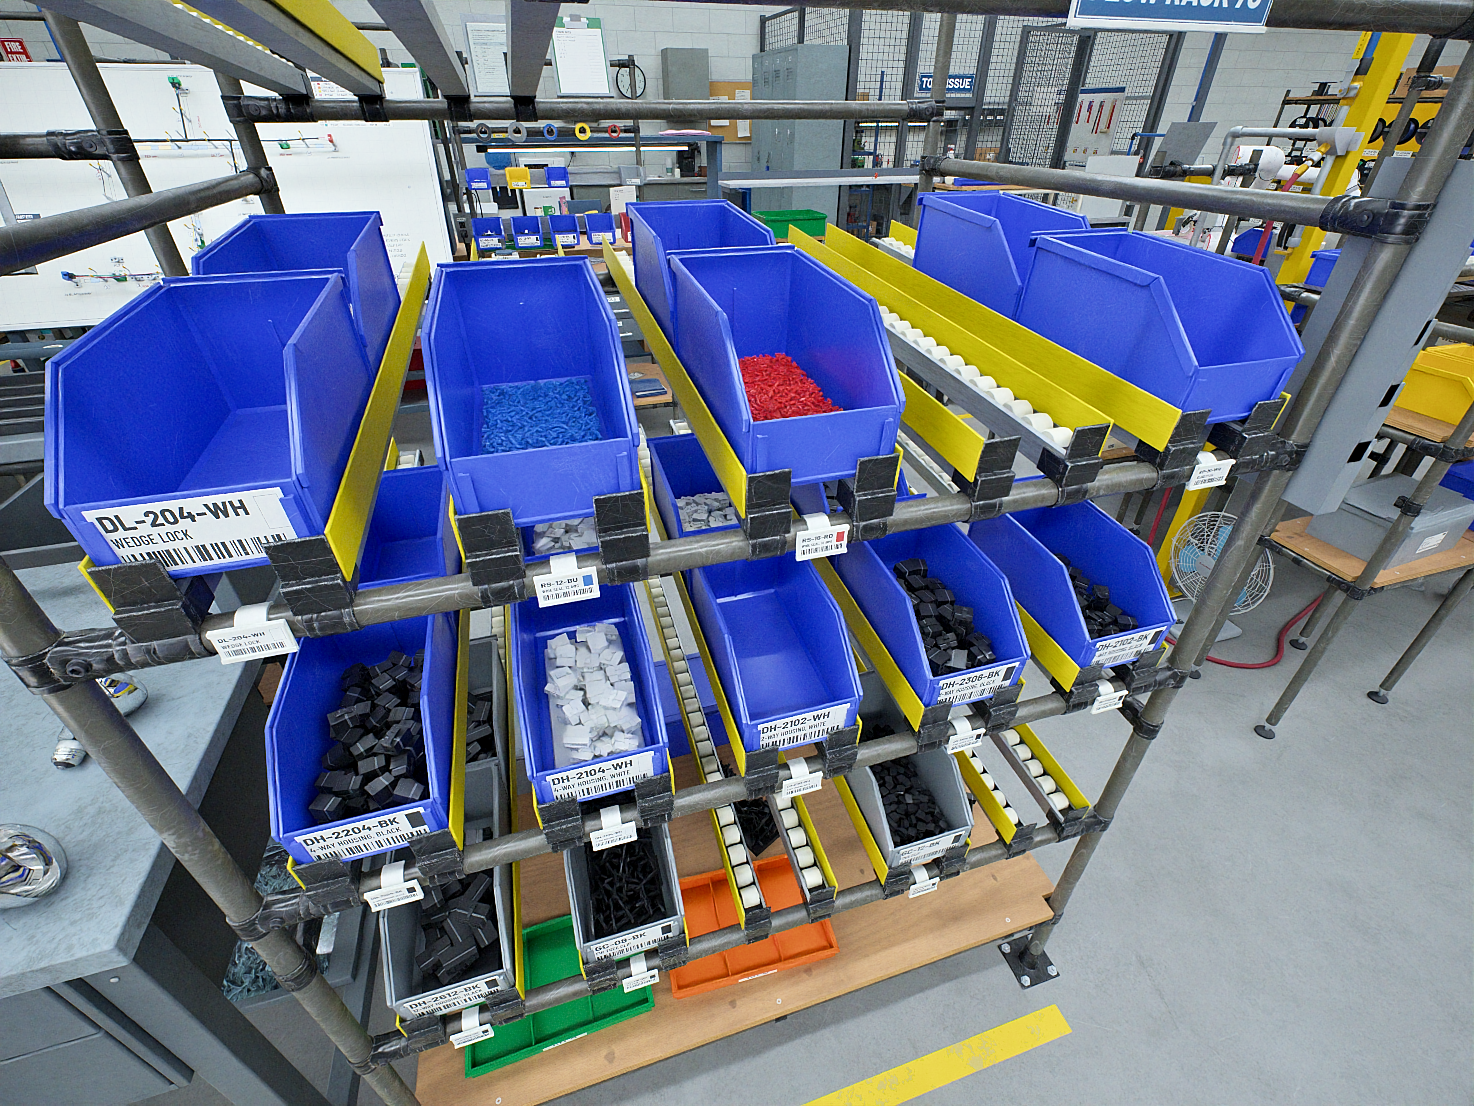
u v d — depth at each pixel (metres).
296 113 0.948
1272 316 0.657
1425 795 1.725
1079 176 0.921
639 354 4.251
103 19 0.497
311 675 0.698
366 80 0.867
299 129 2.768
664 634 1.361
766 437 0.508
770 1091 1.202
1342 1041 1.267
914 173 3.705
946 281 0.955
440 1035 0.821
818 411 0.608
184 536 0.424
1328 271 1.618
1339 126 1.632
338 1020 0.754
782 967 1.138
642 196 3.375
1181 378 0.627
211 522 0.423
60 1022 0.651
